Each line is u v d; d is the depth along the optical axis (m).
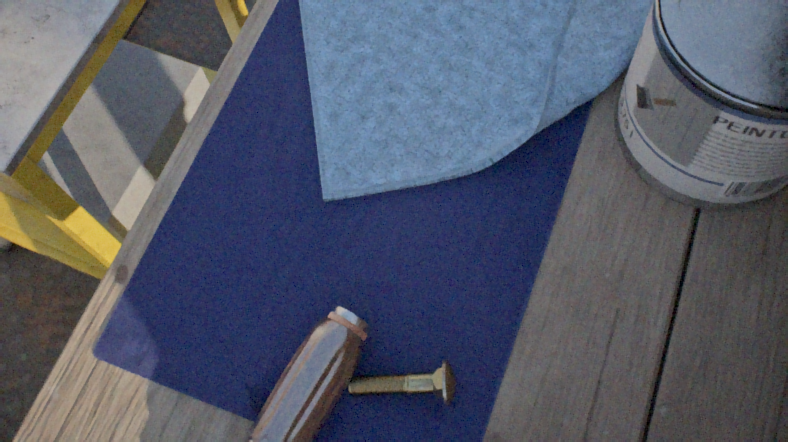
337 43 0.530
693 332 0.428
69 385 0.446
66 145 1.139
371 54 0.523
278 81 0.525
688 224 0.455
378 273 0.458
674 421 0.408
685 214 0.458
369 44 0.527
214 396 0.435
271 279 0.463
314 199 0.483
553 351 0.430
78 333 0.459
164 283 0.468
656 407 0.413
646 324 0.432
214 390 0.436
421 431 0.417
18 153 0.752
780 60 0.372
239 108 0.518
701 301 0.435
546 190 0.472
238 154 0.503
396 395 0.426
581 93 0.480
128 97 1.167
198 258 0.473
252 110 0.517
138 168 1.110
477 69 0.510
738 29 0.382
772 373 0.414
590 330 0.433
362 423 0.421
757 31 0.380
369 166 0.486
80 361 0.452
